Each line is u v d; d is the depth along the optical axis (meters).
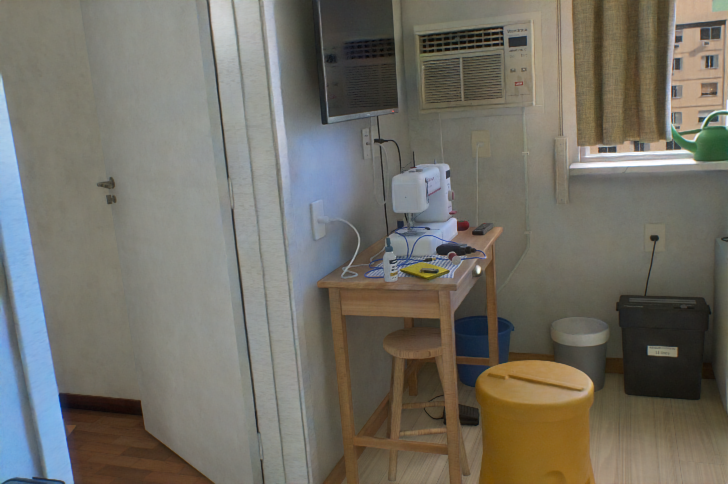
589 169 2.818
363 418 2.656
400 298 2.163
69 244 3.019
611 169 2.789
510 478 2.098
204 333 2.286
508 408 2.033
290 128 2.078
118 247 2.750
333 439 2.382
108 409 3.131
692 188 2.869
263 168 2.001
